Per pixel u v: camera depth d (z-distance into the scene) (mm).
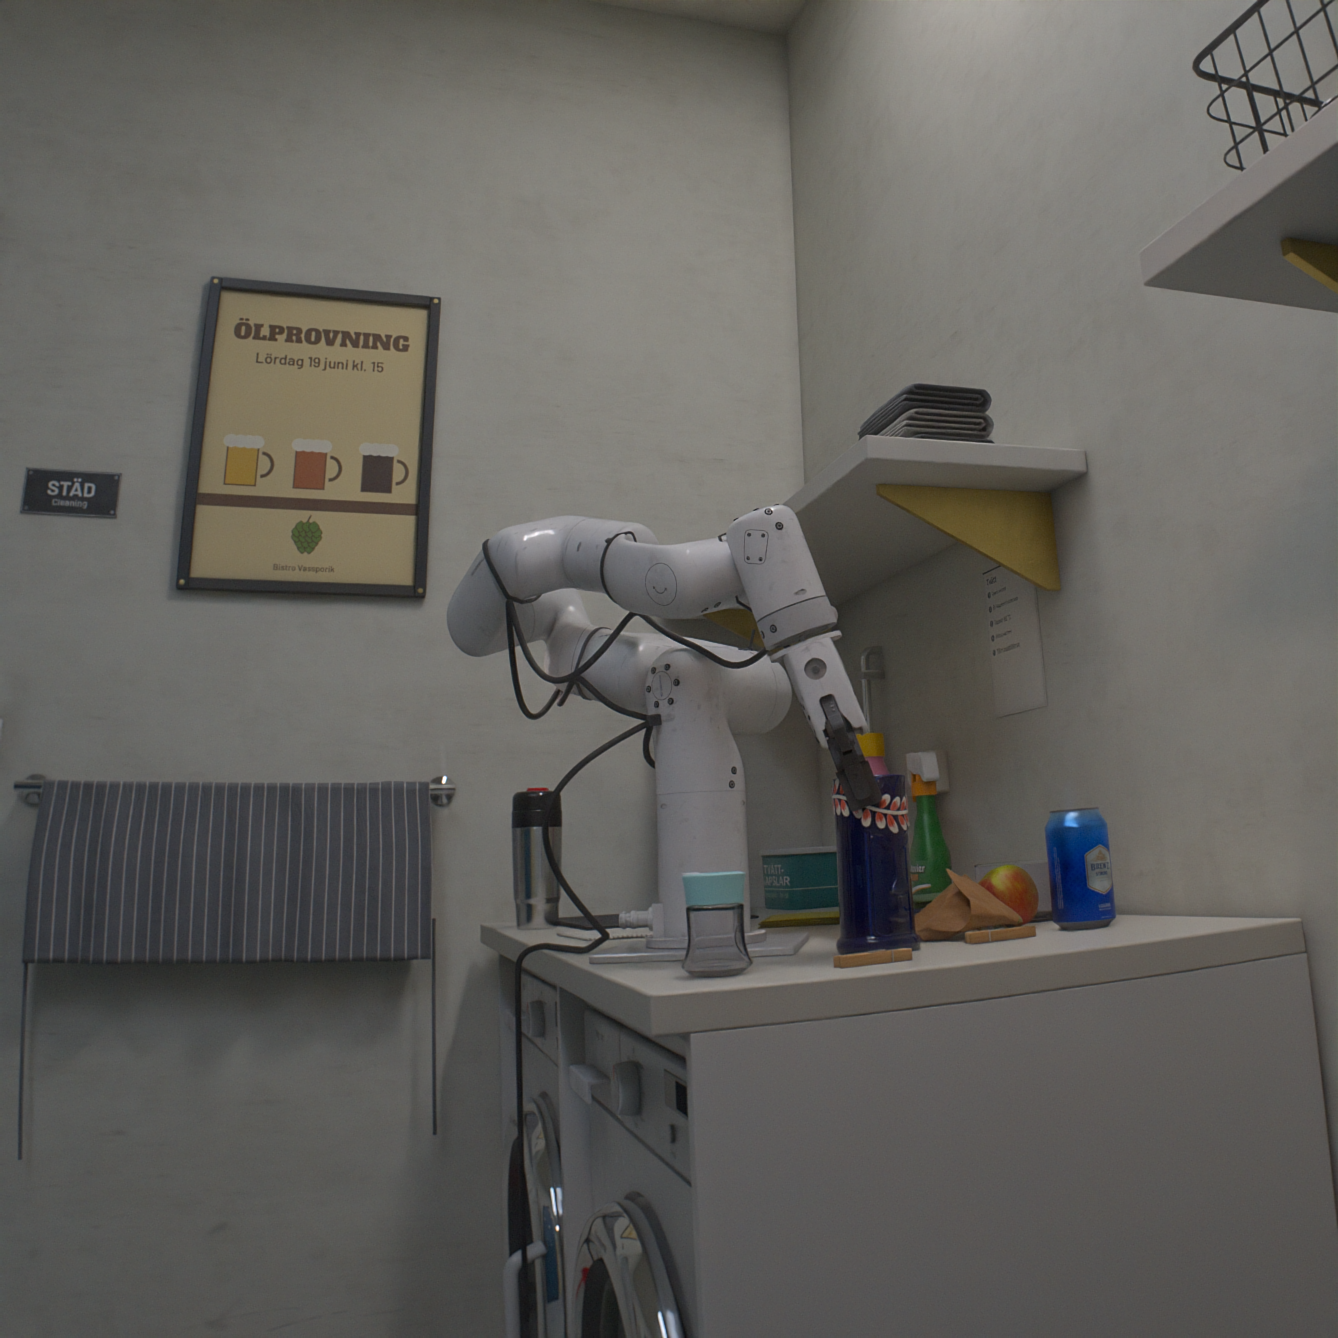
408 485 2258
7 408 2023
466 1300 1864
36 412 2042
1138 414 1497
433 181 2470
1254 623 1276
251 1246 1770
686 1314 1033
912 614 2048
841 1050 956
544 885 1829
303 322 2274
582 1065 1382
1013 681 1723
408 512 2243
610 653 1410
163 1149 1769
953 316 1985
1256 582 1278
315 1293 1782
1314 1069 1110
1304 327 1238
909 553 1959
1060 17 1733
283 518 2152
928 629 1989
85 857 1803
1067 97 1702
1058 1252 966
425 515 2242
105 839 1813
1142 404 1491
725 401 2568
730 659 1367
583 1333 1217
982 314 1893
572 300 2507
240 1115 1830
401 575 2203
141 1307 1678
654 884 2208
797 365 2660
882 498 1640
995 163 1888
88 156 2210
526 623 1489
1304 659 1203
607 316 2526
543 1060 1741
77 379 2086
